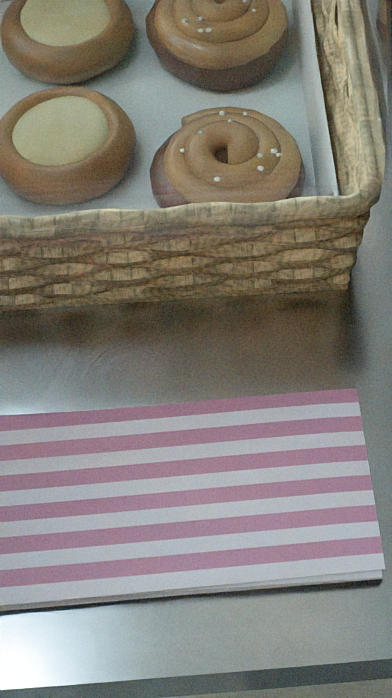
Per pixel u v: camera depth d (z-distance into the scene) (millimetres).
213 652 630
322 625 640
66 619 636
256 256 709
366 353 733
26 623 634
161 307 745
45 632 632
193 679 628
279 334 738
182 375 720
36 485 667
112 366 721
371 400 715
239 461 679
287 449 684
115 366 721
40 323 736
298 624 640
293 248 714
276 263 726
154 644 631
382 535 669
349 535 658
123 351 727
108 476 671
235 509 663
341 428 693
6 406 704
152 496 666
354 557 651
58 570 640
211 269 724
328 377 722
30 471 671
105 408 706
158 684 628
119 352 727
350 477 677
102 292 735
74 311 741
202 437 686
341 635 637
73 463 675
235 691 647
